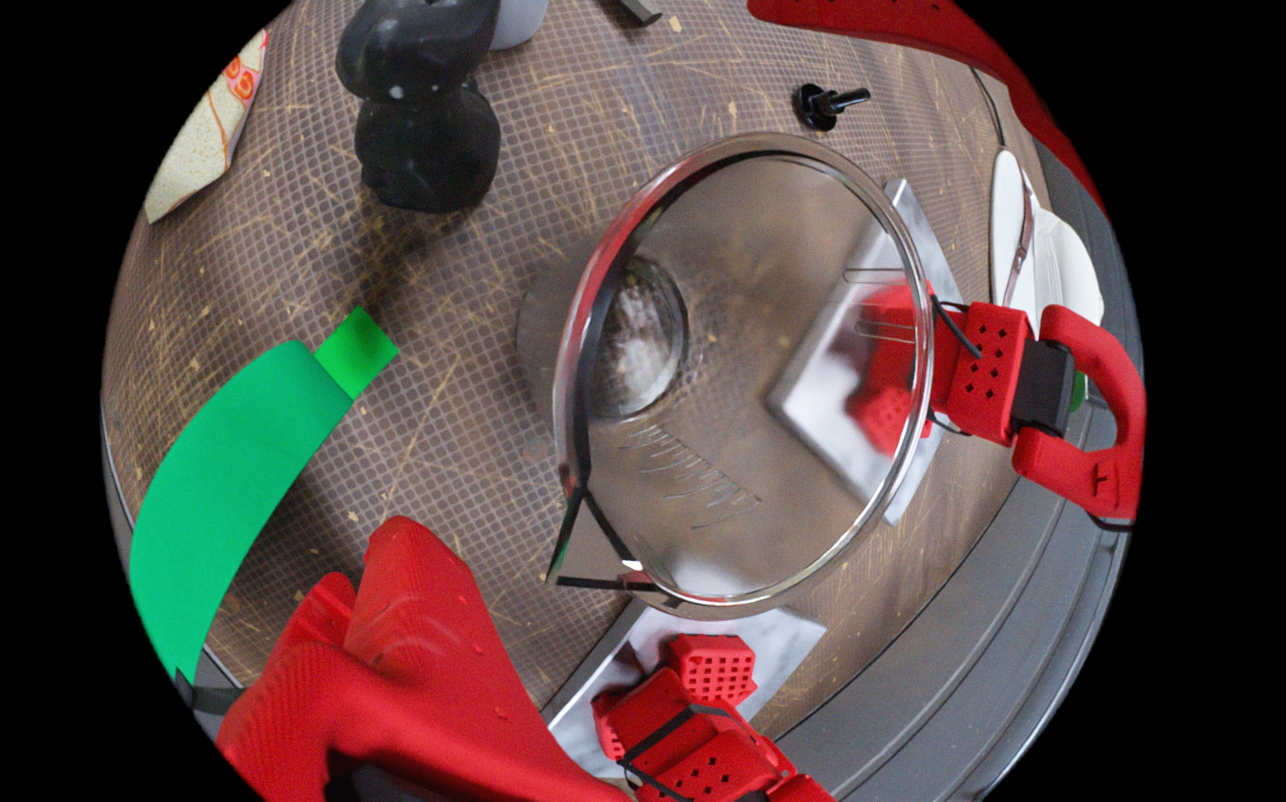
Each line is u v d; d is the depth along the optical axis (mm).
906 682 340
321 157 117
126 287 73
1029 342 114
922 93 223
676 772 133
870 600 333
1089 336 87
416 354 152
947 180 251
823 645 320
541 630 204
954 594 401
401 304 146
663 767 140
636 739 157
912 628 396
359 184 127
